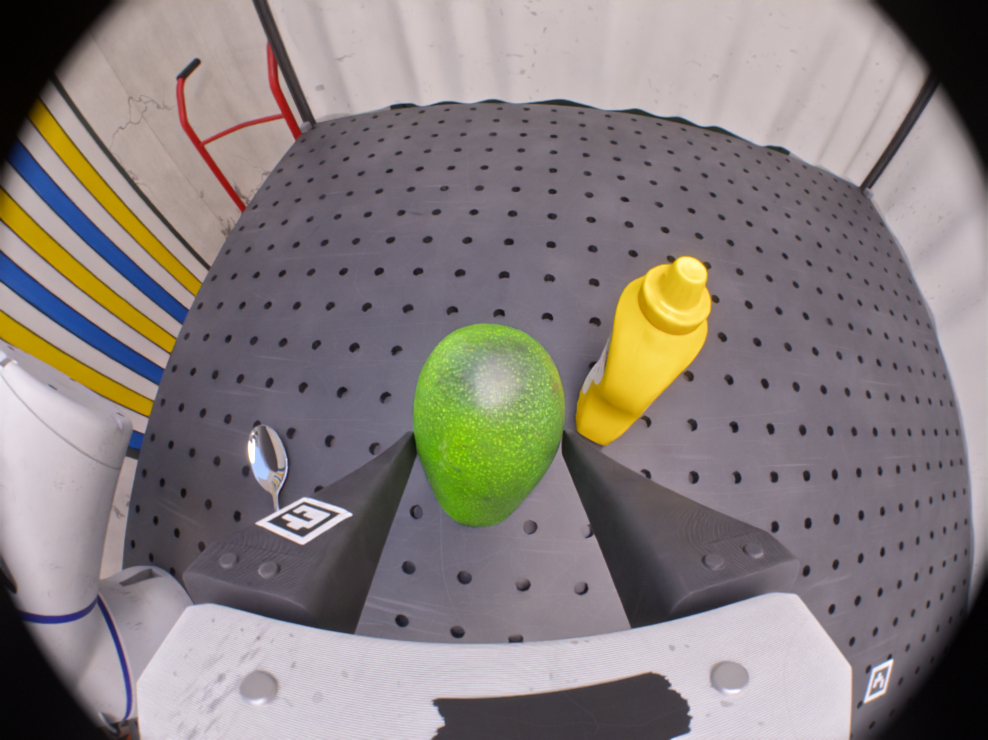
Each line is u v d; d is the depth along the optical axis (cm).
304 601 5.1
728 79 43.4
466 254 41.2
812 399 31.4
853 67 27.2
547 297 38.1
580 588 27.8
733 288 37.6
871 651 17.8
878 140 36.7
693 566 5.7
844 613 21.1
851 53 25.2
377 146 53.2
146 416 102.2
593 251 41.7
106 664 11.6
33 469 9.4
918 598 18.3
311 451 32.9
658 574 6.0
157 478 32.1
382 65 51.7
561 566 27.7
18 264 36.8
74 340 62.4
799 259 39.3
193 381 37.2
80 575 11.8
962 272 25.3
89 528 13.6
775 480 28.9
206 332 40.1
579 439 13.9
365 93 56.0
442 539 29.2
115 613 16.4
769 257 39.5
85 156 49.9
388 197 46.7
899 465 26.3
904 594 19.4
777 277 38.1
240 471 32.3
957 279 26.8
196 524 29.9
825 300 36.4
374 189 47.9
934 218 30.2
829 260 39.2
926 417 27.8
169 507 30.6
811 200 44.9
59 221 48.3
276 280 42.3
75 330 62.5
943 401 28.1
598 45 43.7
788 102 41.2
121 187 69.1
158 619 20.5
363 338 37.6
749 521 27.4
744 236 41.0
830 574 23.5
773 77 37.9
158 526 29.6
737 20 31.3
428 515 30.1
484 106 56.6
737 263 39.1
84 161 50.3
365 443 33.0
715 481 29.3
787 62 33.8
